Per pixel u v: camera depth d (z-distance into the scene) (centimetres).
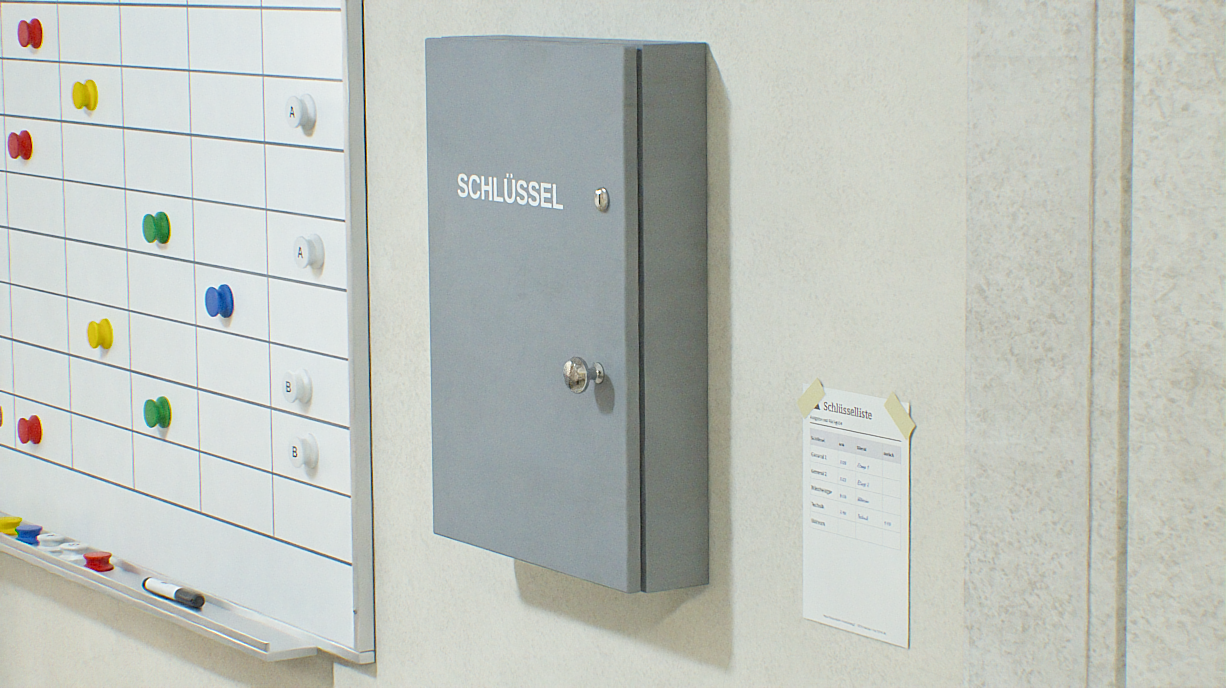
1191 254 186.1
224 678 372.6
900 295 255.3
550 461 287.0
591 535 281.9
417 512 328.4
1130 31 194.2
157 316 376.4
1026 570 206.0
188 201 366.4
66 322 400.6
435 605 326.7
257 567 358.3
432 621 327.5
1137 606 192.7
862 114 257.7
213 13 356.6
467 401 299.2
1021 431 205.4
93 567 388.0
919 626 256.7
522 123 286.5
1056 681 204.4
